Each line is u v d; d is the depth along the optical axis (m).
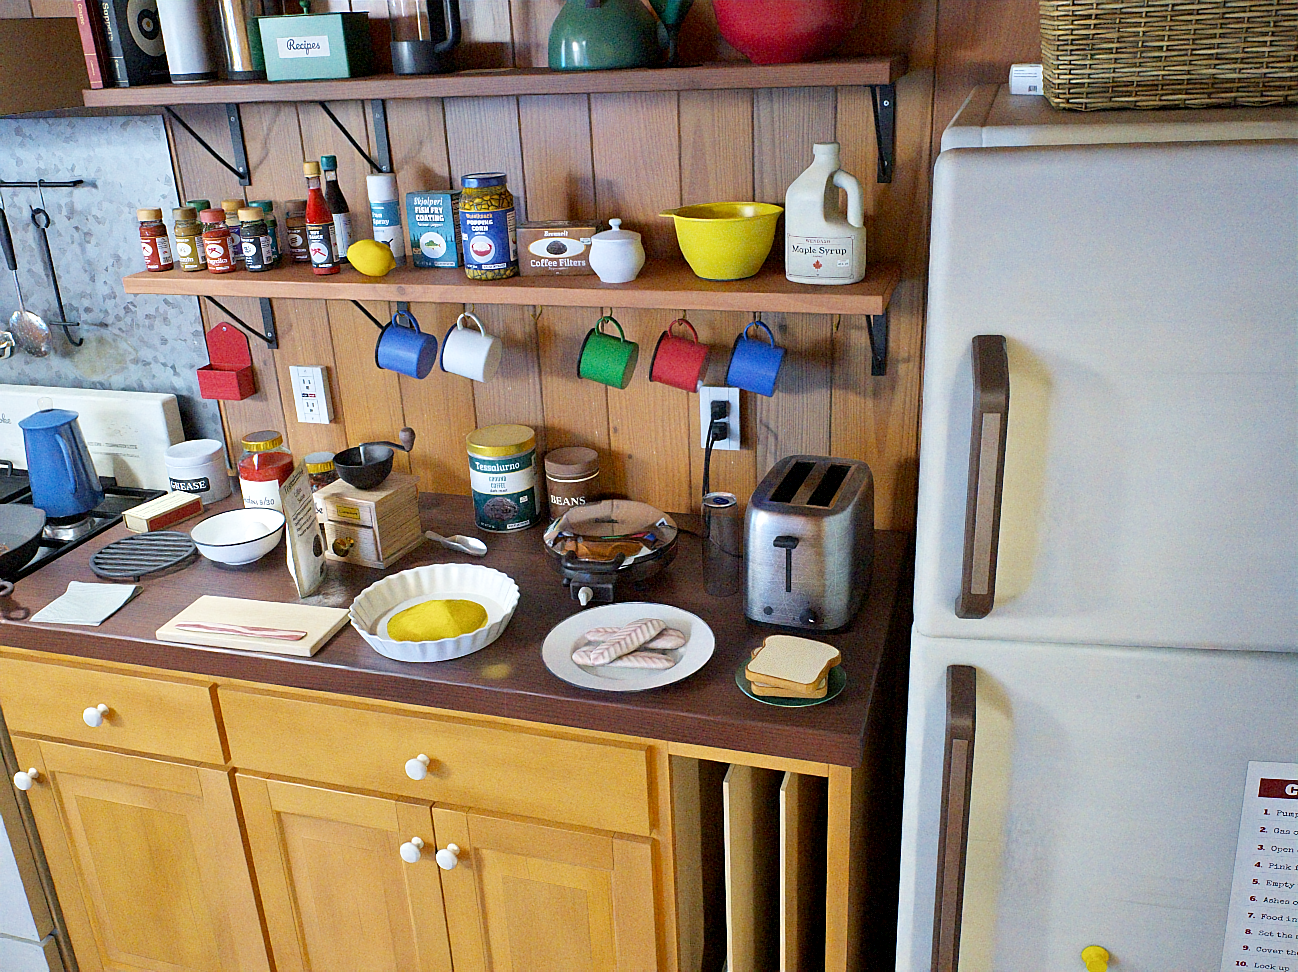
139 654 1.798
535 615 1.799
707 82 1.617
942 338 1.009
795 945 1.812
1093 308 0.977
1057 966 1.279
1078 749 1.173
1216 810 1.165
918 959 1.317
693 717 1.527
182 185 2.214
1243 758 1.137
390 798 1.768
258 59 1.929
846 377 1.960
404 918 1.861
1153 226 0.945
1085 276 0.969
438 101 1.995
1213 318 0.965
